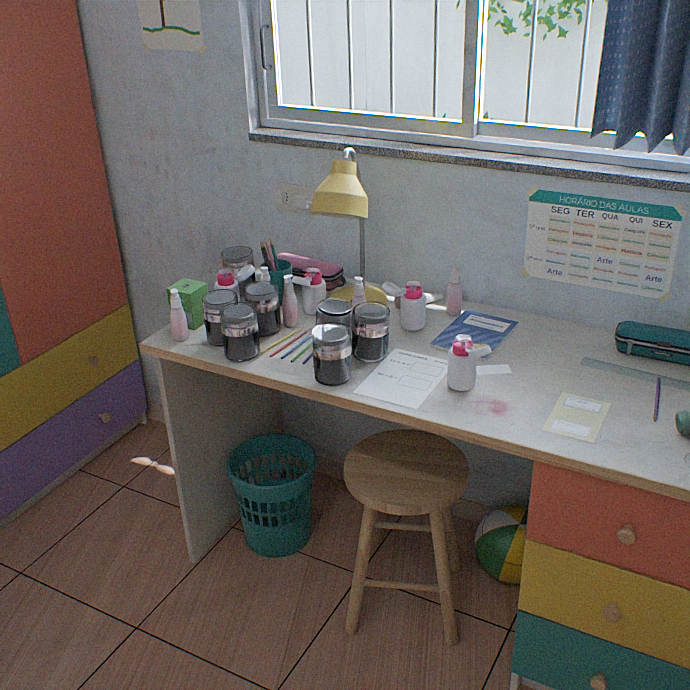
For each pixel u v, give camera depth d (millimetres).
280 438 2352
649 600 1550
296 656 1995
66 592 2207
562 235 1877
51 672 1975
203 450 2210
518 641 1775
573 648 1704
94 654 2020
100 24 2254
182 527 2425
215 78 2149
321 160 2104
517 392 1675
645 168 1770
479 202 1942
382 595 2163
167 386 2009
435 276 2095
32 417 2403
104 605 2161
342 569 2251
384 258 2147
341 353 1679
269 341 1905
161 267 2573
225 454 2315
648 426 1553
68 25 2215
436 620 2081
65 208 2346
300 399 2536
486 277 2024
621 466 1448
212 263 2457
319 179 2134
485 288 2040
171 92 2241
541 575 1655
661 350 1737
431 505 1806
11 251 2208
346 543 2342
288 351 1846
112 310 2612
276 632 2063
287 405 2577
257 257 2359
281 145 2144
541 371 1745
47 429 2467
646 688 1655
